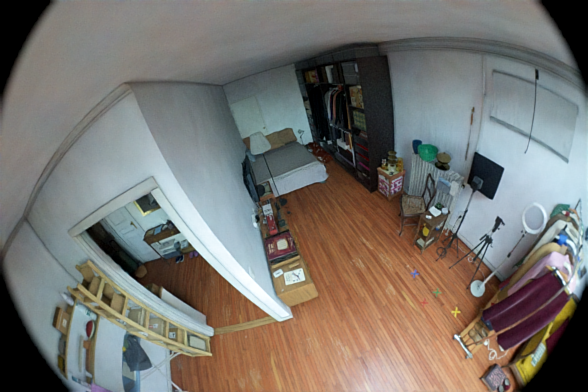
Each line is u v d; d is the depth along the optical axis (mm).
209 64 1035
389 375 1015
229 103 4532
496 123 1039
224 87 4281
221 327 1893
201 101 1725
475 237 1674
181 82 1192
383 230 2608
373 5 483
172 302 1586
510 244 1074
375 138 2784
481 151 1351
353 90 2566
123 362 683
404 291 1763
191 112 1299
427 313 1423
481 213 1532
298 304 2034
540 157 598
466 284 1441
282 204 3744
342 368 1247
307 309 1952
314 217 3248
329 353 1431
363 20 751
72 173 524
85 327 575
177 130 945
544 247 357
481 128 1254
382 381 984
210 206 1110
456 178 1697
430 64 1530
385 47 2051
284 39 1021
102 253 888
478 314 1059
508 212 1106
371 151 2887
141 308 1100
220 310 2120
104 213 692
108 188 661
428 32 1009
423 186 2338
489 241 1131
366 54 2072
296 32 883
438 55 1349
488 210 1412
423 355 1046
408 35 1308
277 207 2818
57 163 442
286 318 1877
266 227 2399
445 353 933
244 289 1323
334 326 1691
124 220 2586
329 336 1603
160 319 1259
